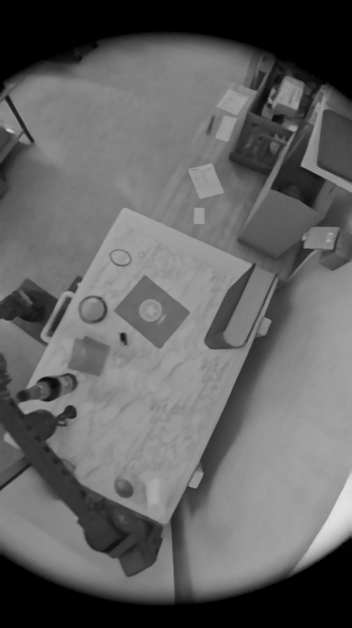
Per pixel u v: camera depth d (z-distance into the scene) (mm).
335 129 478
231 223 967
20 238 1759
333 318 579
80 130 1896
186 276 828
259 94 865
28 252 1744
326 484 367
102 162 1849
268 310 1089
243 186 991
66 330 801
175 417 765
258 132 832
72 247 1749
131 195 1807
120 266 832
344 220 725
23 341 1655
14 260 1735
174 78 1987
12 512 543
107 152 1862
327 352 545
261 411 724
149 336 798
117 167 1842
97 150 1865
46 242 1754
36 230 1768
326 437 424
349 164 465
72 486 428
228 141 1023
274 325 941
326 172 477
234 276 831
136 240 845
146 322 805
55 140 1883
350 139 474
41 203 1799
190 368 786
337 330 543
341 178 472
